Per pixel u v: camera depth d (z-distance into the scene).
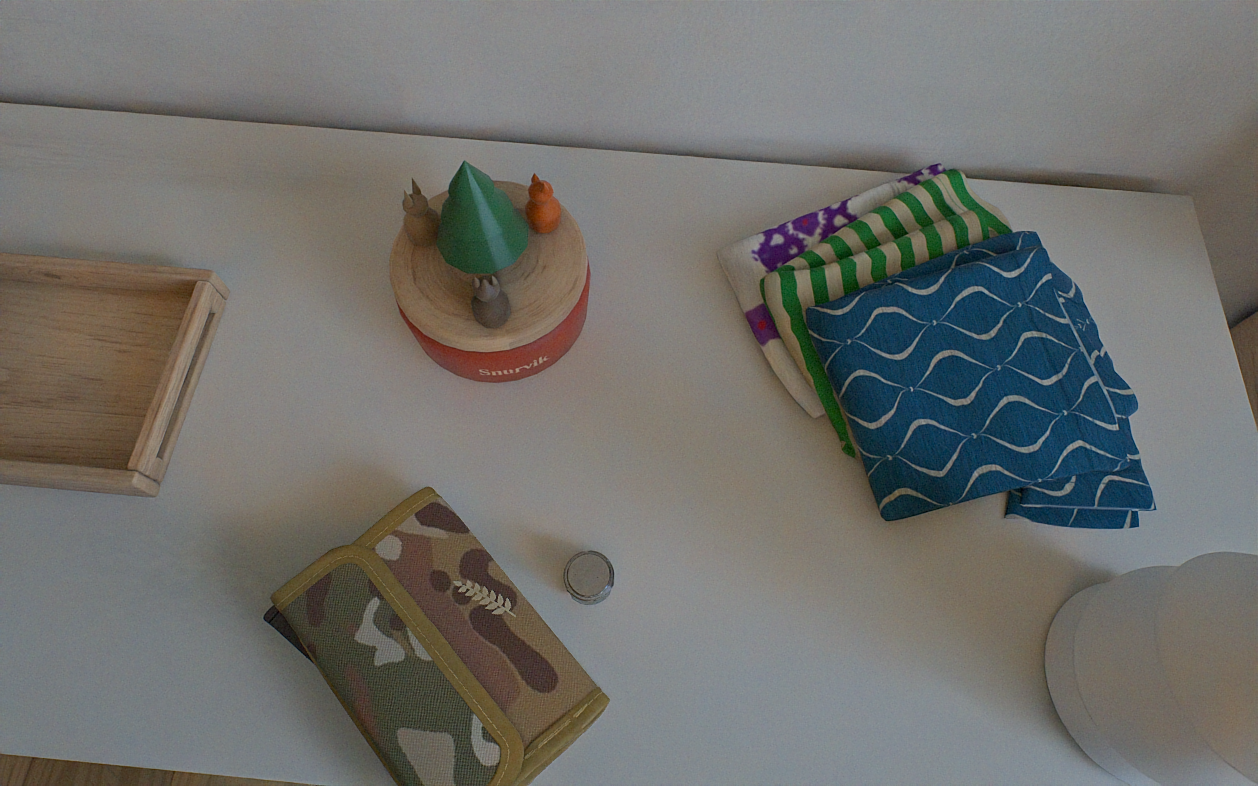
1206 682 0.288
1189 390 0.453
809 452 0.433
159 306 0.460
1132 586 0.348
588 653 0.386
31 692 0.374
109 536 0.407
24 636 0.385
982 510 0.420
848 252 0.470
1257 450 0.438
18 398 0.433
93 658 0.381
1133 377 0.456
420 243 0.420
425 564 0.379
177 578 0.398
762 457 0.431
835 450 0.434
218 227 0.492
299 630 0.360
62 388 0.436
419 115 0.535
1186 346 0.466
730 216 0.501
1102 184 0.538
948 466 0.414
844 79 0.475
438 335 0.402
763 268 0.469
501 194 0.384
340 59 0.496
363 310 0.467
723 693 0.379
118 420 0.428
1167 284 0.484
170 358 0.424
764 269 0.469
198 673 0.379
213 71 0.515
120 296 0.462
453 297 0.410
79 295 0.462
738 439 0.436
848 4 0.429
